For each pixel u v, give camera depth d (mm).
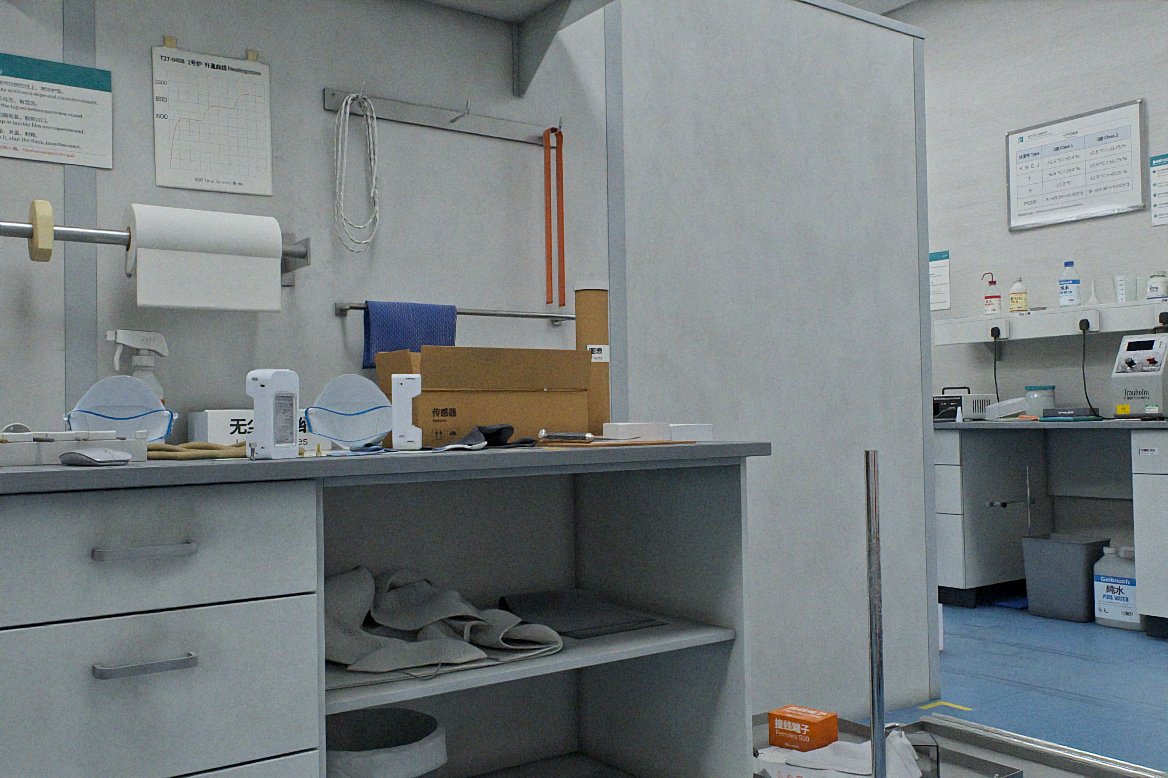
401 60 2162
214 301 1779
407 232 2158
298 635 1420
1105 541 4254
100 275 1816
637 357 2498
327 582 1817
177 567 1332
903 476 3060
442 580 2171
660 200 2555
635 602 2187
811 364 2848
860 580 2936
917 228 3133
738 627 1938
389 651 1686
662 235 2555
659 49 2568
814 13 2898
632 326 2493
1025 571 4373
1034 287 4989
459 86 2240
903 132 3109
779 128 2804
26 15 1762
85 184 1805
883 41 3068
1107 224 4705
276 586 1405
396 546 2113
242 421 1801
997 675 3379
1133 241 4611
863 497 2955
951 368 5358
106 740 1278
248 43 1979
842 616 2889
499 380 1905
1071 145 4824
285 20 2022
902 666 3030
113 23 1841
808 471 2828
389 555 2104
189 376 1897
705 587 2011
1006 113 5110
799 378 2819
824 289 2887
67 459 1324
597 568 2295
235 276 1801
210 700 1351
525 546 2291
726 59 2698
